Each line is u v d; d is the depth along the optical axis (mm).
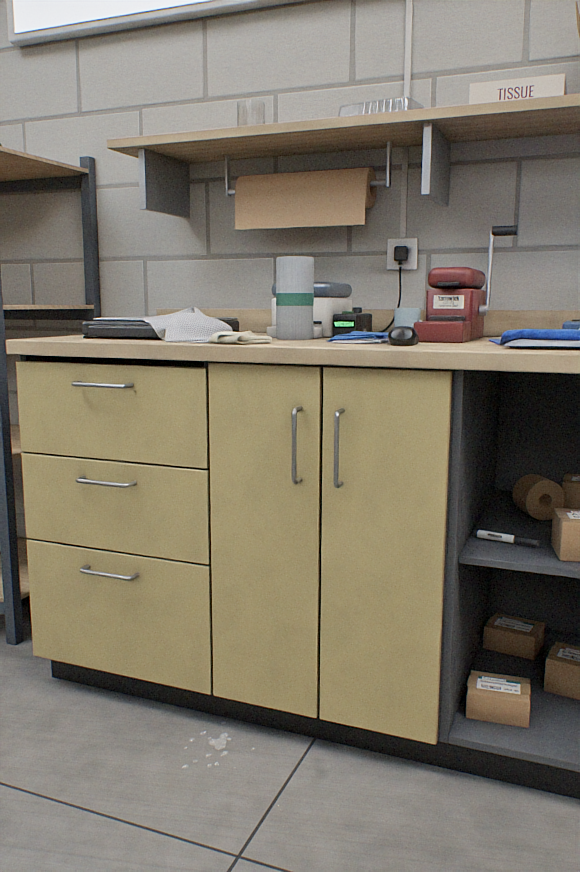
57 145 2436
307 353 1500
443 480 1451
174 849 1379
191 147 2030
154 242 2356
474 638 1858
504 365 1359
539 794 1535
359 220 1968
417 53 1971
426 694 1535
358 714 1602
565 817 1466
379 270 2101
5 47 2452
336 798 1522
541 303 1953
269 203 2055
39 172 2351
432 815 1471
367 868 1333
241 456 1611
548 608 2055
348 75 2048
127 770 1612
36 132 2458
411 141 1951
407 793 1537
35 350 1757
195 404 1633
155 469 1700
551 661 1713
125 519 1754
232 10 2123
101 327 1814
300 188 2016
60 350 1729
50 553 1857
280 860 1352
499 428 2029
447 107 1698
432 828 1435
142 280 2395
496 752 1519
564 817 1466
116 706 1868
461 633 1636
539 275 1944
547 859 1355
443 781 1576
